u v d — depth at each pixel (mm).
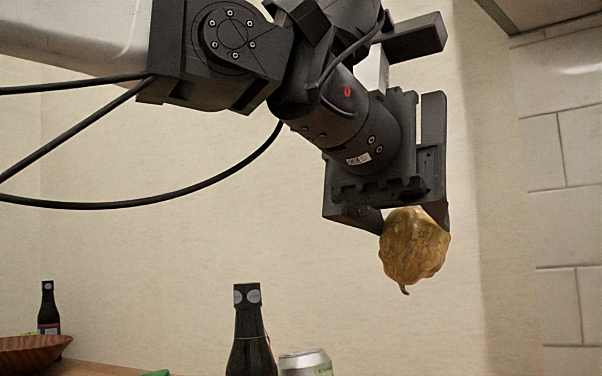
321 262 909
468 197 764
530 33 717
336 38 365
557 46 694
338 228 893
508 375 710
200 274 1083
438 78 804
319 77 349
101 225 1308
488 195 747
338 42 370
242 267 1016
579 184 667
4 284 1391
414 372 793
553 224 683
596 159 657
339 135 376
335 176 448
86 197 1357
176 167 1151
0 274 1386
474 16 776
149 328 1170
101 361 1273
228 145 1061
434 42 437
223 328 1035
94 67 326
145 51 310
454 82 789
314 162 932
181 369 1099
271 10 408
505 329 718
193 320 1087
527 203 713
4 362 1056
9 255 1413
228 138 1063
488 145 752
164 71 305
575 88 677
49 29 300
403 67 841
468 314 751
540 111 703
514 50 729
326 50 354
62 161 1443
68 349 1366
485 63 762
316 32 358
